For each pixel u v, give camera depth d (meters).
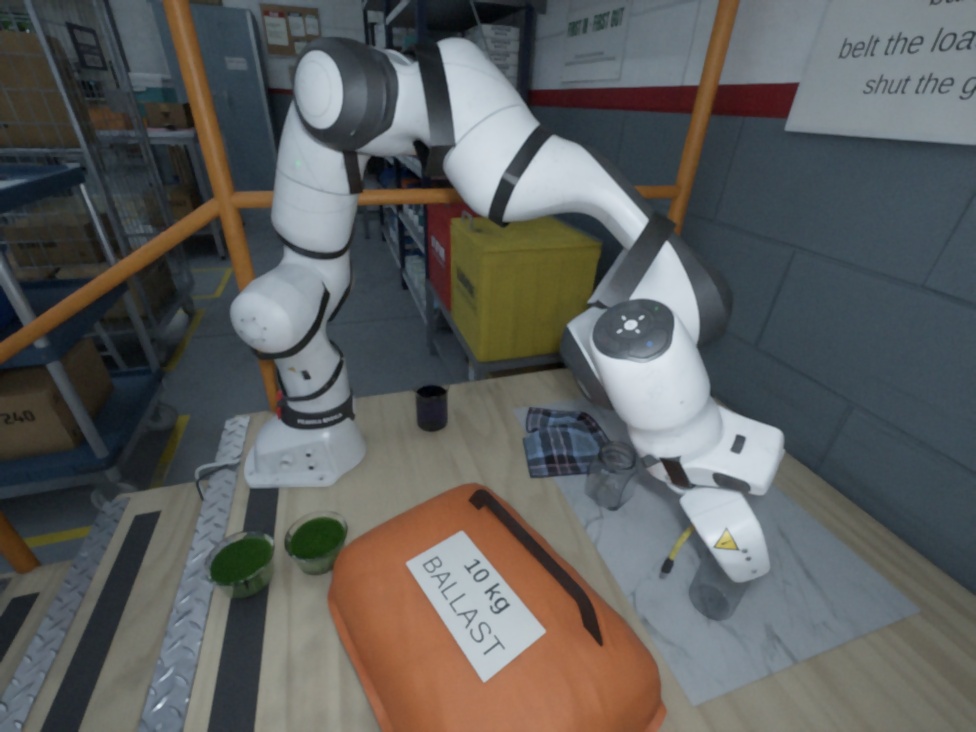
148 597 0.797
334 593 0.578
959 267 0.648
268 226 4.366
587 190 0.452
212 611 0.611
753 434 0.412
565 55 1.580
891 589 0.677
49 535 1.288
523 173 0.431
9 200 0.980
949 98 0.621
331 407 0.782
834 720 0.528
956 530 0.692
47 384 1.207
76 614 0.767
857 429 0.812
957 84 0.612
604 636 0.486
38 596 0.963
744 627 0.619
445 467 0.868
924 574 0.703
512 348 1.442
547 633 0.479
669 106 1.147
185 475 1.508
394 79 0.443
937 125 0.637
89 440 1.181
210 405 1.849
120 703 0.659
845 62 0.738
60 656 0.710
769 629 0.618
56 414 1.214
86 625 0.751
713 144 1.032
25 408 1.179
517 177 0.431
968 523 0.677
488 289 1.313
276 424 0.810
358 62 0.432
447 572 0.535
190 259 3.431
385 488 0.816
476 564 0.546
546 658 0.457
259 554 0.641
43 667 0.694
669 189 1.037
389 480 0.833
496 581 0.527
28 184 1.048
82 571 0.833
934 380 0.694
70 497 1.410
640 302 0.385
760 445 0.403
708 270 0.438
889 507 0.778
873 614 0.642
